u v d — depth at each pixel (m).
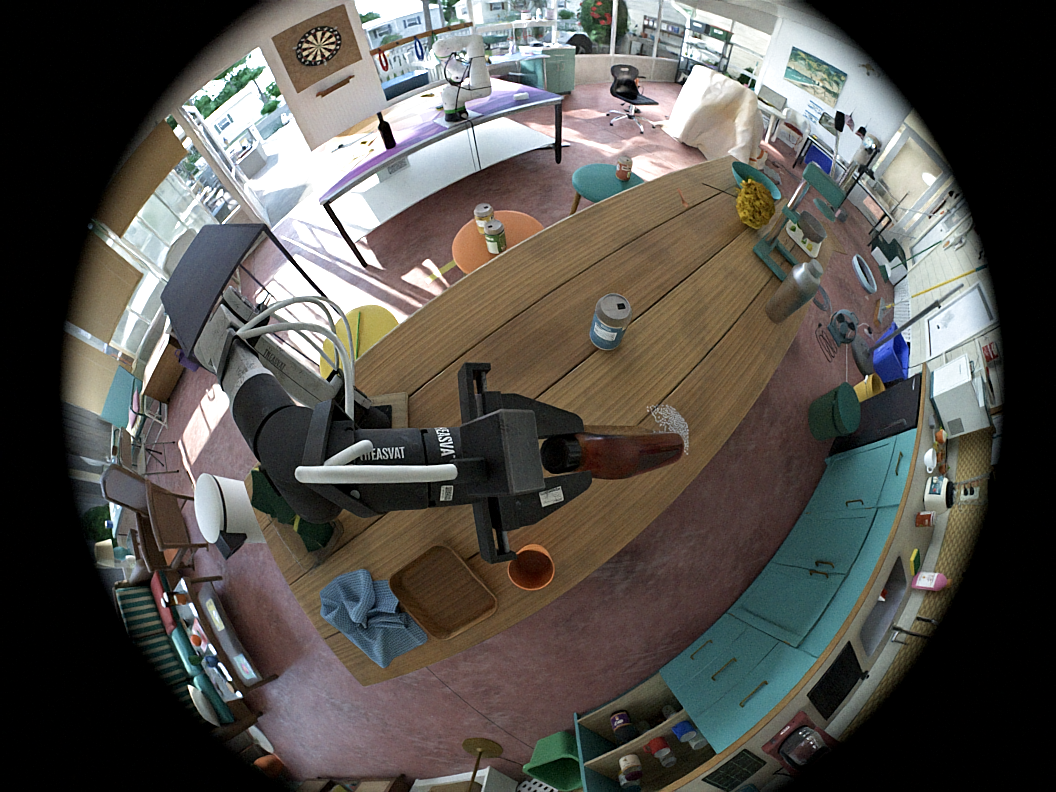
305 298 0.293
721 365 0.632
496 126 2.135
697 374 0.629
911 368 1.099
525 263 0.729
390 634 0.470
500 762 0.821
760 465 1.409
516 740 0.917
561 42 2.371
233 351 0.187
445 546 0.503
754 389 0.611
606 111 2.651
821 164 2.391
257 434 0.158
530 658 1.161
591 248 0.738
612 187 1.173
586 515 0.555
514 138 2.026
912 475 0.464
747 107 1.562
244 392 0.164
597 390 0.627
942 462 0.424
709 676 0.719
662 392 0.620
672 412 0.607
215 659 0.562
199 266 0.770
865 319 1.686
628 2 2.540
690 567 1.276
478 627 0.487
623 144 2.332
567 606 1.260
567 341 0.661
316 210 2.279
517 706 1.035
